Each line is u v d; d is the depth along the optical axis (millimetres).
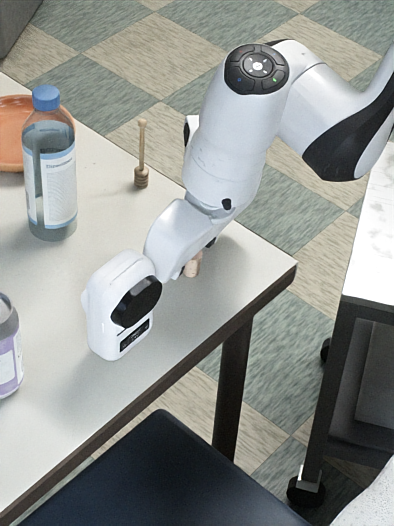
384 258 1612
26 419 1162
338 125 1133
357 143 1131
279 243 2456
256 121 1103
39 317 1266
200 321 1276
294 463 2033
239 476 1444
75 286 1305
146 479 1433
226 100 1096
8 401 1177
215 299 1302
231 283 1323
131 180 1449
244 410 2115
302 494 1936
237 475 1445
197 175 1183
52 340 1242
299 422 2102
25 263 1328
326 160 1144
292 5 3179
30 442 1141
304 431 2087
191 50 2985
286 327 2276
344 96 1146
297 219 2517
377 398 1784
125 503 1405
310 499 1940
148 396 1204
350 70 2958
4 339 1107
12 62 2899
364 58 3003
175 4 3148
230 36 3045
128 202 1417
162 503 1408
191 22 3085
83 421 1164
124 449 1465
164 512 1399
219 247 1366
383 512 996
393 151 1794
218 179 1171
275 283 1329
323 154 1144
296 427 2093
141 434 1484
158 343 1248
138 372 1216
